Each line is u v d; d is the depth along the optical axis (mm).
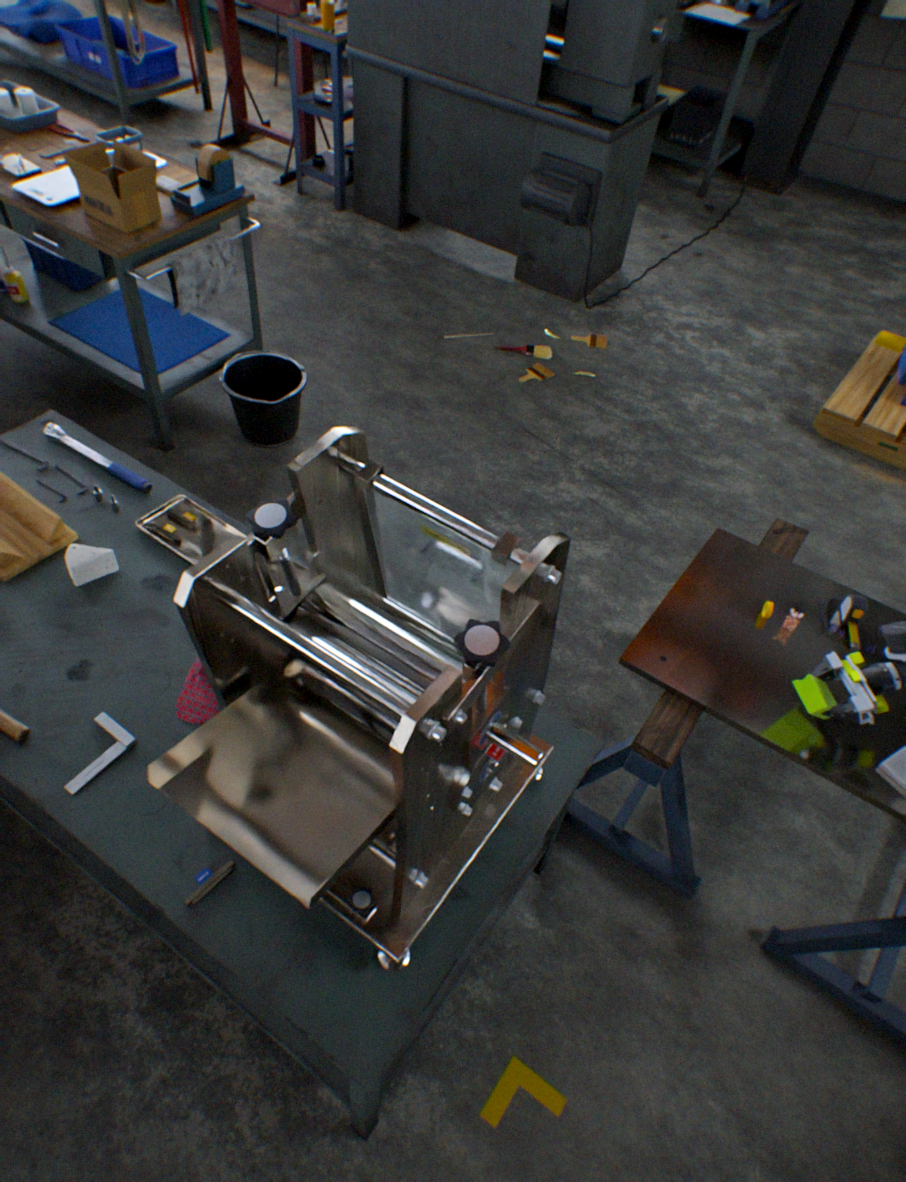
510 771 1658
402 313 4134
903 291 4579
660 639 1999
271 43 6576
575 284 4239
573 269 4197
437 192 4435
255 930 1509
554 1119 1889
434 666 1266
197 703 1816
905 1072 2015
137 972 2032
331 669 1095
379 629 1307
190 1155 1805
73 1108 1849
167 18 6718
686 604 2081
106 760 1706
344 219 4750
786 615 2078
